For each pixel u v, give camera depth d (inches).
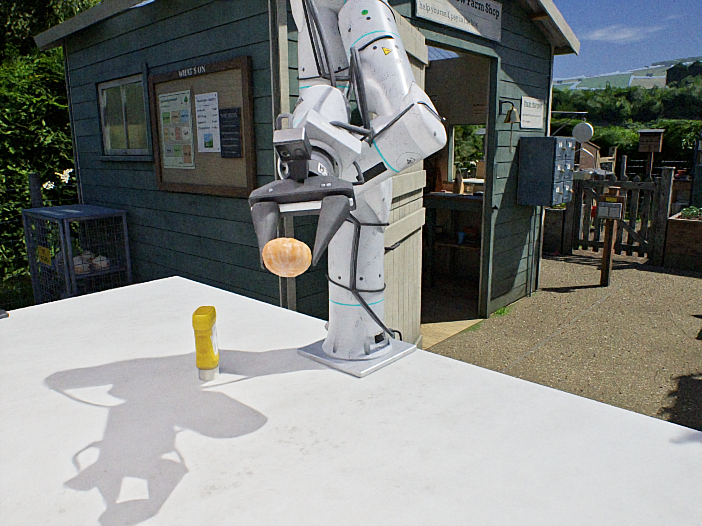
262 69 93.54
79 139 153.60
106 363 44.99
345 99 34.61
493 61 146.67
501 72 149.71
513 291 177.02
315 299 105.15
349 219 41.13
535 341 143.75
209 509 26.59
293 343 49.39
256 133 97.34
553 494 27.38
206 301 63.11
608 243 194.02
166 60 113.92
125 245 137.88
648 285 198.62
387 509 26.53
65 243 140.15
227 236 109.36
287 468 30.08
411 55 104.14
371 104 34.73
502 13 145.76
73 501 27.07
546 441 32.41
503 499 27.11
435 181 204.36
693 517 25.20
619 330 151.01
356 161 33.84
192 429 34.33
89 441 32.83
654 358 130.66
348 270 43.00
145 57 119.90
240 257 107.53
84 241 158.71
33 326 54.52
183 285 70.55
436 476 29.17
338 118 32.36
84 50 141.62
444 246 195.86
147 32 117.56
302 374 42.64
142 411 36.70
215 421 35.35
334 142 29.64
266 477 29.25
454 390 39.52
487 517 25.79
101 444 32.50
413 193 115.31
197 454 31.49
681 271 219.77
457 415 35.83
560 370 124.95
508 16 148.59
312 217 101.22
